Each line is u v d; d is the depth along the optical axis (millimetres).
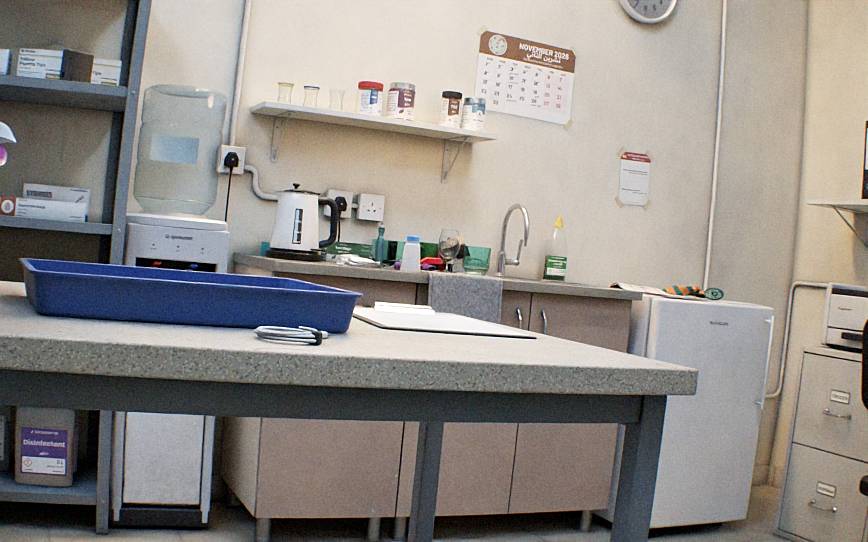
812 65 4204
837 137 4047
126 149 2692
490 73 3593
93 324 988
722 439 3363
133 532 2796
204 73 3178
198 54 3164
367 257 3299
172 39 3125
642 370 1097
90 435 3103
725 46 4036
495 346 1200
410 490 3008
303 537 2974
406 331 1296
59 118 2997
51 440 2732
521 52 3639
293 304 1136
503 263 3577
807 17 4232
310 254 3025
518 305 3112
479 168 3604
